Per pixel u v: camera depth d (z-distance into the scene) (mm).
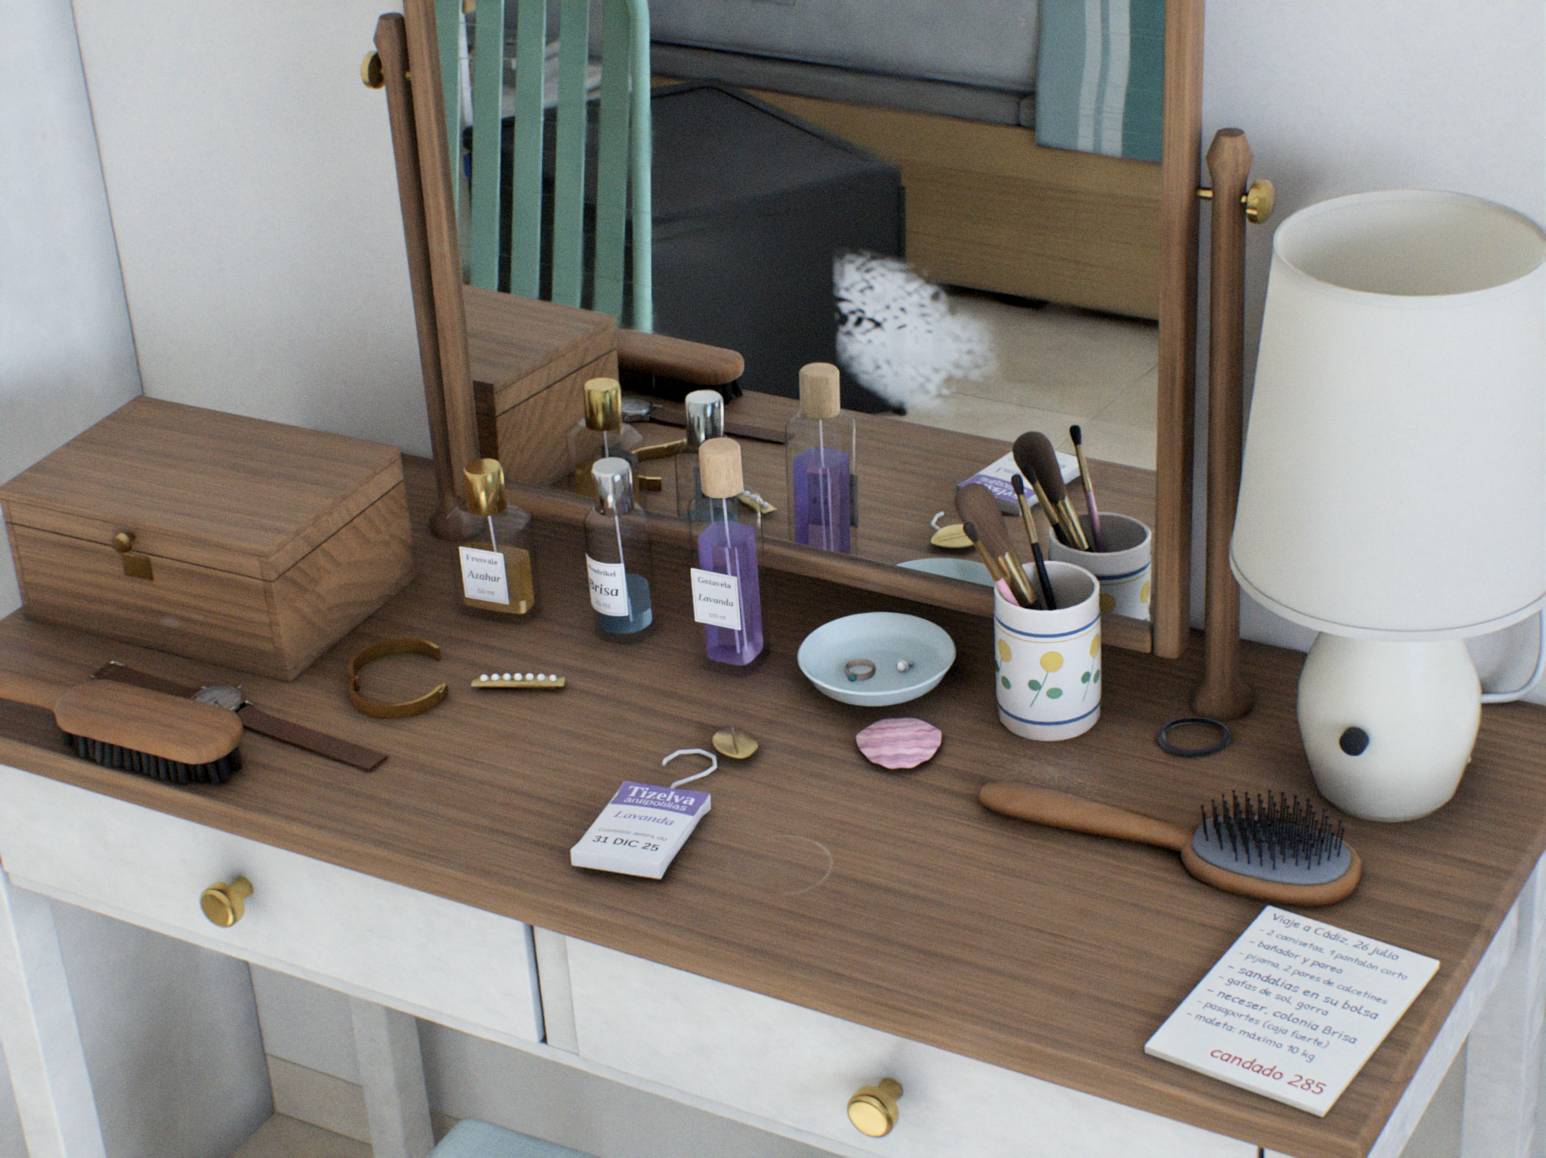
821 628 1976
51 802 2000
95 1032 2539
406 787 1880
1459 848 1753
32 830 2025
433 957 1872
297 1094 2768
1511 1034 1942
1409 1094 1736
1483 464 1618
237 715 1904
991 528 1852
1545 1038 2020
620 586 1993
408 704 1949
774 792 1849
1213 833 1750
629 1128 2552
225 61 2216
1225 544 1836
